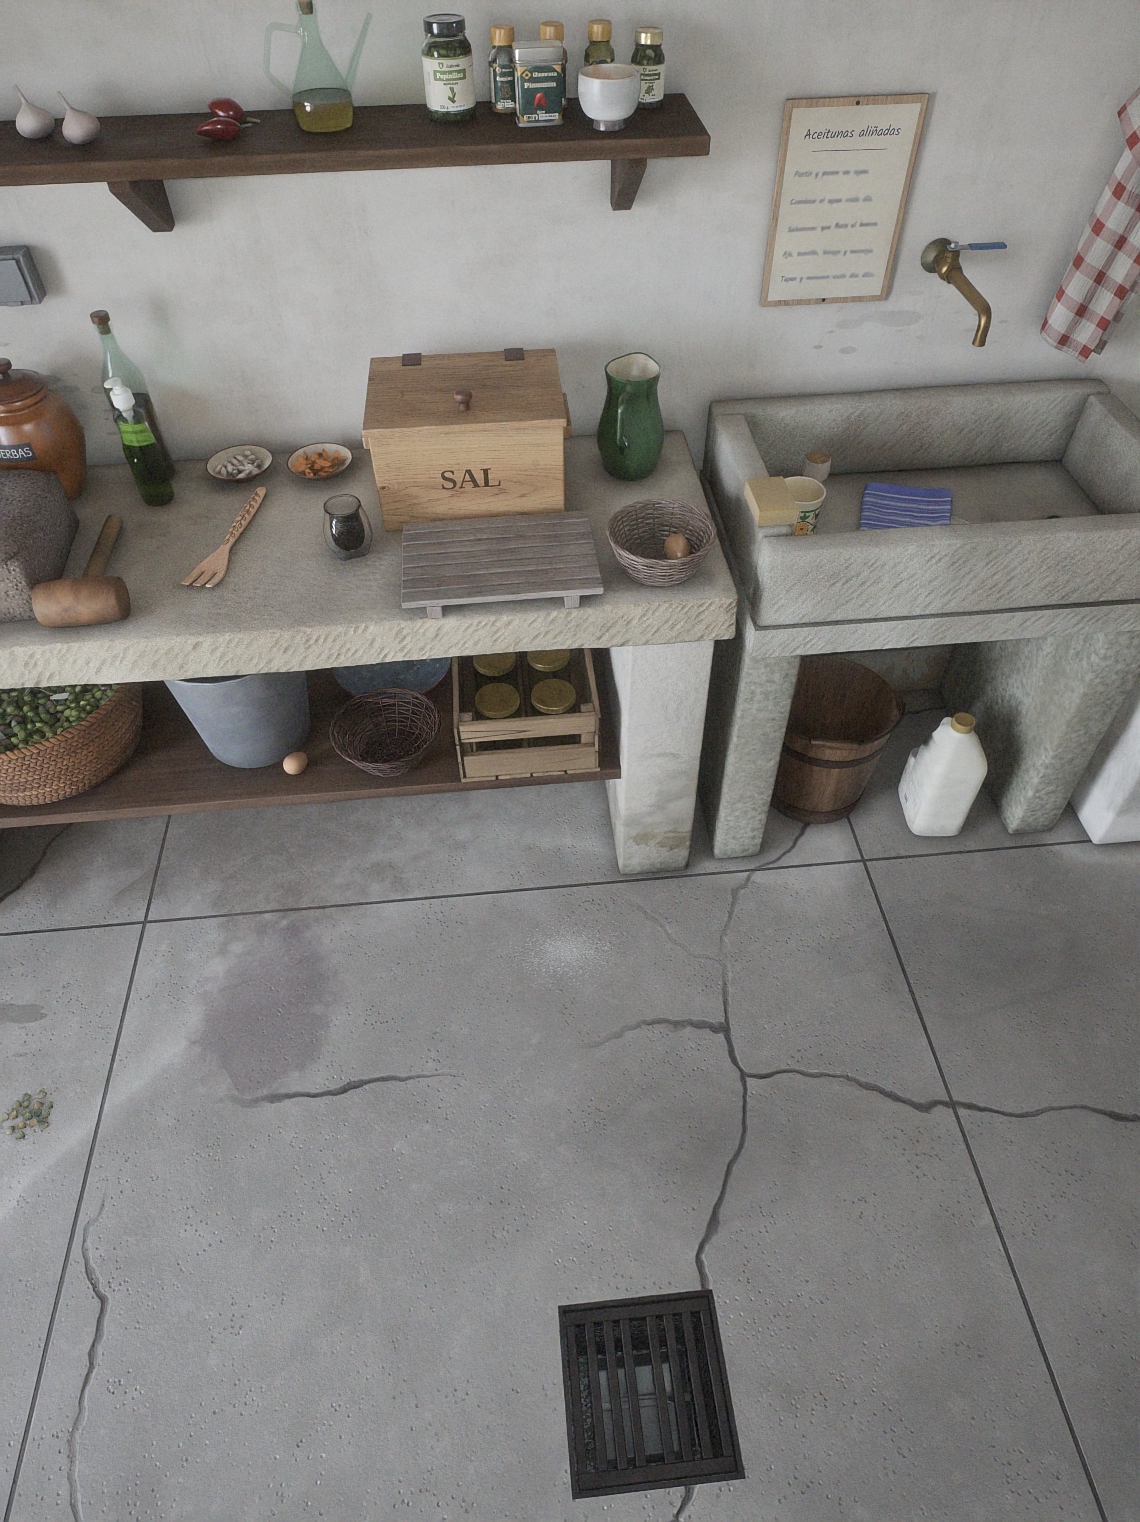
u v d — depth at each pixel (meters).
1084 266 1.753
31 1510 1.451
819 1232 1.698
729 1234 1.697
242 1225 1.716
